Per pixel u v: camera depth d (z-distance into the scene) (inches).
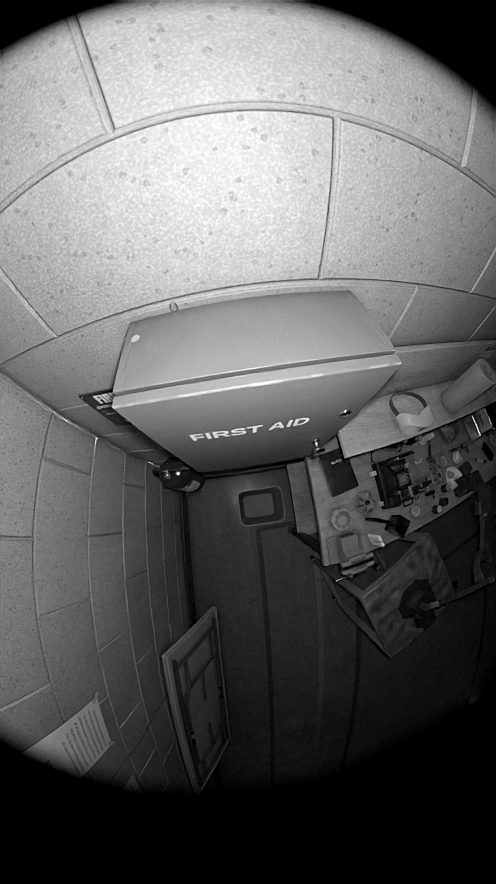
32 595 9.30
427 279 8.28
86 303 9.88
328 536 26.91
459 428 27.95
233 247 8.25
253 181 5.48
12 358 12.30
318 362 8.15
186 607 40.97
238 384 8.05
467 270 6.40
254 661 31.40
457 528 34.59
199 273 9.40
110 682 8.86
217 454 16.79
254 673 28.36
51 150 2.84
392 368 7.47
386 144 2.64
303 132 3.35
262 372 8.16
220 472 61.27
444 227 4.81
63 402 18.83
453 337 13.00
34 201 4.38
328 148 3.72
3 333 9.89
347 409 11.13
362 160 3.74
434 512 22.00
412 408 20.42
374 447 19.54
